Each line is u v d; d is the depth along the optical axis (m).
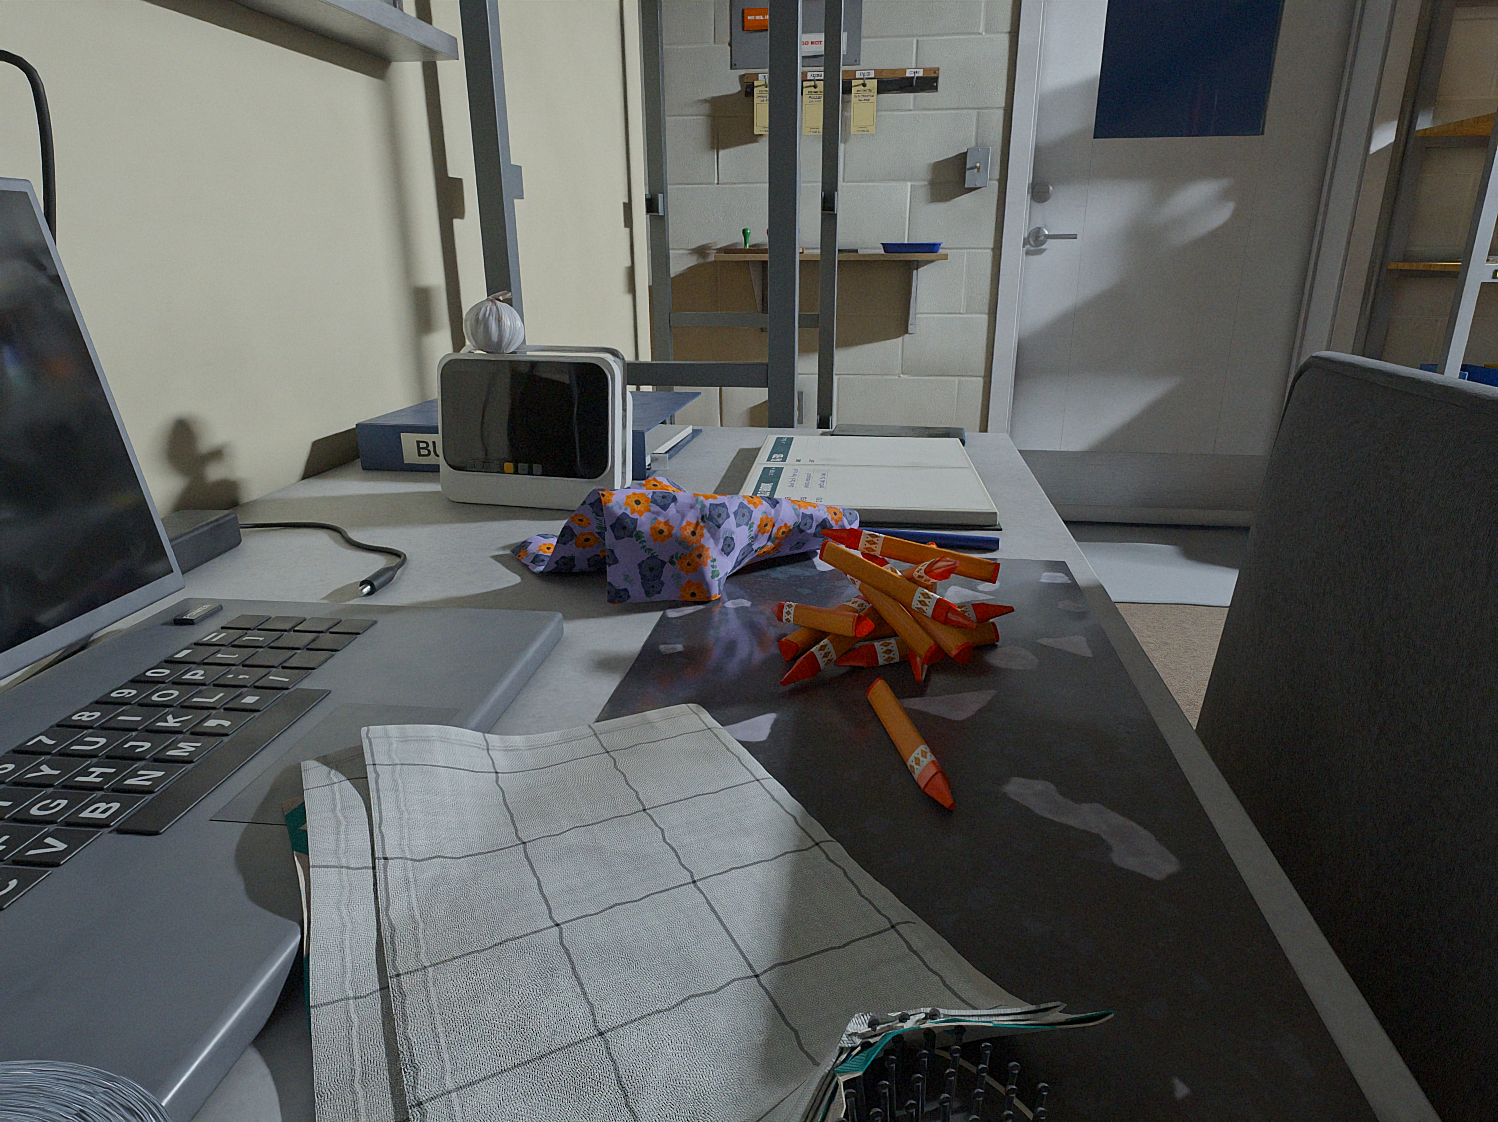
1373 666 0.455
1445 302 2.793
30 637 0.438
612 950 0.280
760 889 0.306
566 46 1.550
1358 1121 0.229
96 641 0.517
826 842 0.330
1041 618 0.543
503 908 0.298
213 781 0.348
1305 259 2.993
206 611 0.509
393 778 0.340
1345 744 0.477
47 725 0.393
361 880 0.297
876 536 0.513
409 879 0.305
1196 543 3.138
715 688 0.457
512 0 1.327
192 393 0.747
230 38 0.772
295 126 0.860
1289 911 0.303
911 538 0.677
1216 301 3.071
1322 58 2.815
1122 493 3.313
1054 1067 0.245
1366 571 0.470
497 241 1.155
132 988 0.252
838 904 0.299
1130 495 3.311
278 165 0.839
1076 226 3.061
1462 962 0.371
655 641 0.513
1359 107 2.731
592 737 0.403
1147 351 3.151
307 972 0.267
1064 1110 0.232
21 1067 0.187
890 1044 0.207
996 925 0.296
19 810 0.332
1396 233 2.717
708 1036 0.249
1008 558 0.651
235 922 0.277
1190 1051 0.249
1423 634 0.420
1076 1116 0.231
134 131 0.679
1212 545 3.117
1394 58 2.608
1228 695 0.618
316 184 0.895
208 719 0.394
